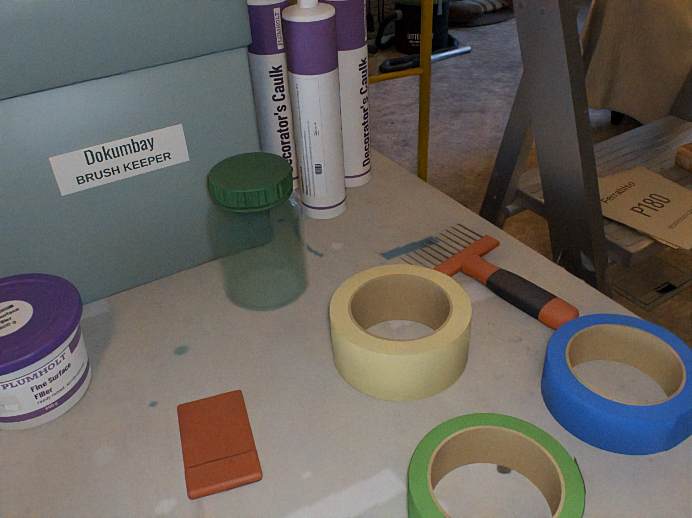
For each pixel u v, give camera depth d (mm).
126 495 427
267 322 562
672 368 462
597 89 2433
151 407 489
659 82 2226
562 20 599
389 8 3574
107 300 598
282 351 531
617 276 1794
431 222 677
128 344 548
